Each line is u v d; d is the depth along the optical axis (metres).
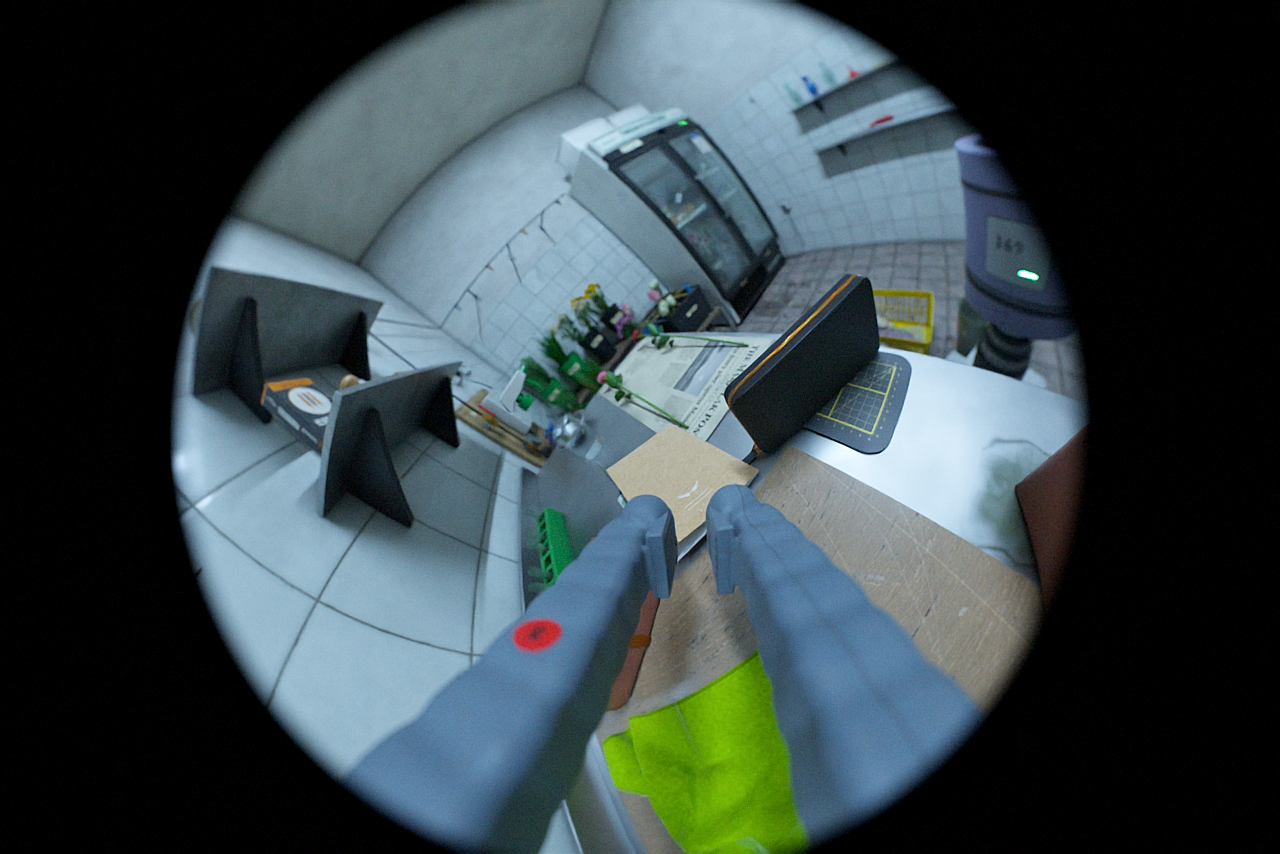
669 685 0.142
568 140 0.826
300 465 0.129
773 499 0.196
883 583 0.085
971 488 0.056
